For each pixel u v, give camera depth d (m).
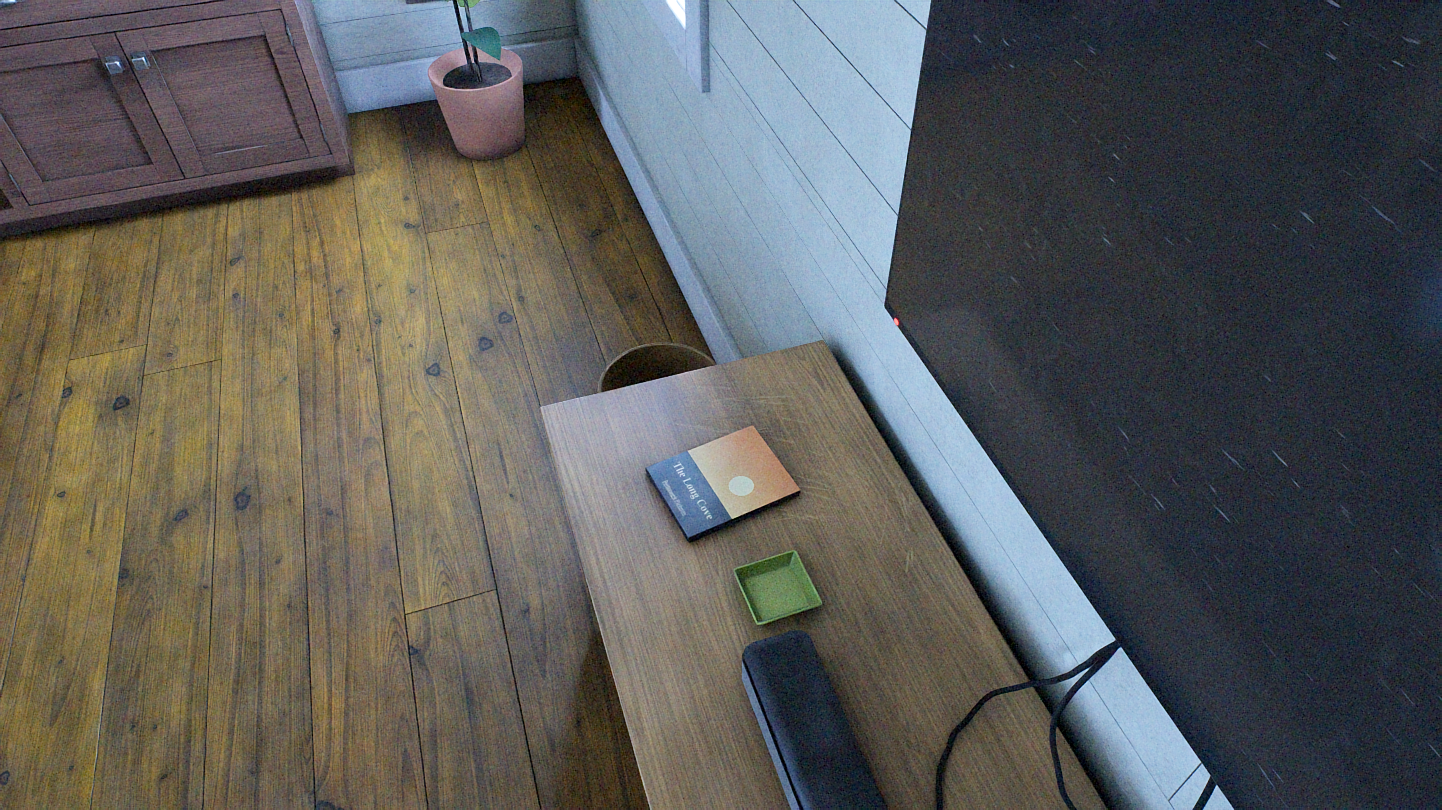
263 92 2.569
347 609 1.835
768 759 1.039
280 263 2.582
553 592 1.860
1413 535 0.457
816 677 1.035
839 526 1.255
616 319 2.419
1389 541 0.471
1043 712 1.075
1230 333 0.539
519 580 1.879
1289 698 0.564
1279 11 0.459
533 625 1.810
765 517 1.266
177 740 1.655
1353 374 0.468
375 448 2.120
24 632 1.802
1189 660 0.646
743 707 1.080
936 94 0.789
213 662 1.758
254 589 1.867
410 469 2.078
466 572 1.893
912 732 1.059
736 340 2.141
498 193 2.810
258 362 2.313
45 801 1.583
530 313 2.436
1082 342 0.677
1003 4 0.671
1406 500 0.456
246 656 1.766
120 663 1.757
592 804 1.577
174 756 1.635
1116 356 0.643
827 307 1.523
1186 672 0.653
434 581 1.878
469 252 2.613
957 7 0.728
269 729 1.668
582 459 1.337
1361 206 0.442
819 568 1.210
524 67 3.216
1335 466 0.492
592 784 1.600
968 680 1.103
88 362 2.315
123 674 1.742
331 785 1.600
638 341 2.362
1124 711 0.968
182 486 2.046
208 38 2.426
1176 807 0.921
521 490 2.036
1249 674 0.592
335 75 3.026
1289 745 0.573
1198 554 0.611
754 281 1.888
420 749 1.644
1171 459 0.614
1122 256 0.613
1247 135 0.495
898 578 1.199
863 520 1.262
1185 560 0.625
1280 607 0.553
